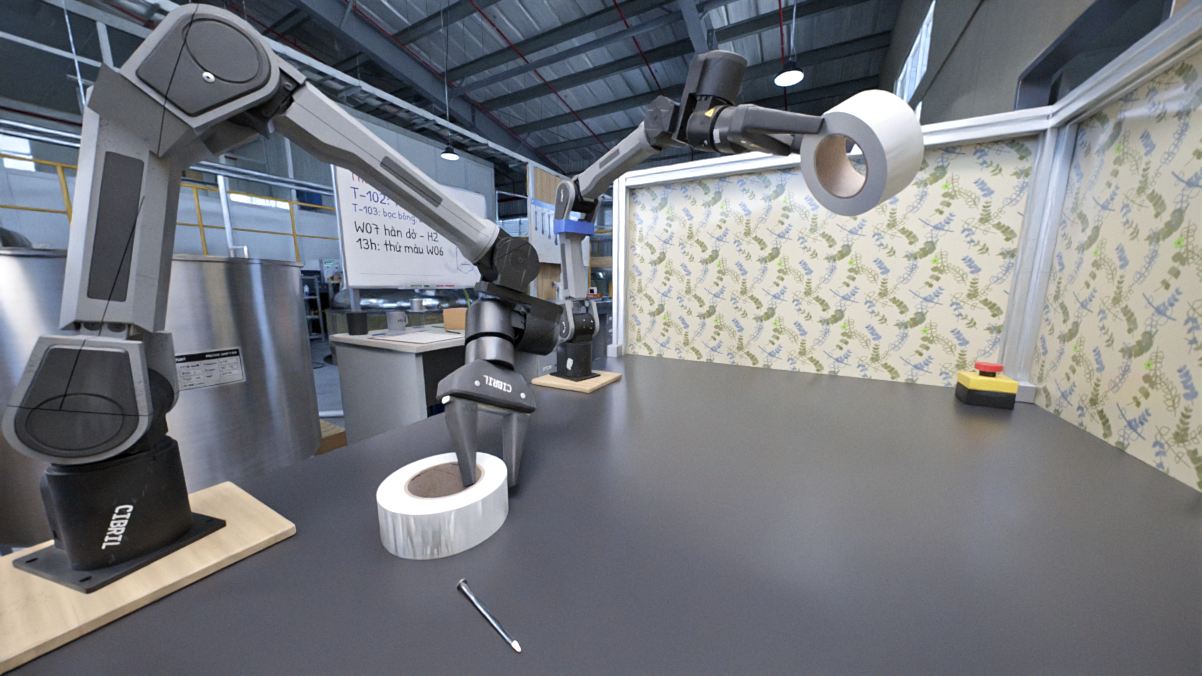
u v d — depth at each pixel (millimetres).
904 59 5311
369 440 546
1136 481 441
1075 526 358
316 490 414
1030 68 1968
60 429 252
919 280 851
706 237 1067
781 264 984
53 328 798
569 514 373
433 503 319
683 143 594
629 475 449
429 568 301
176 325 917
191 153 302
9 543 836
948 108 3216
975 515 374
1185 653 234
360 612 261
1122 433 528
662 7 6103
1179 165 480
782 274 986
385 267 1880
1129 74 521
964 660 229
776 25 6333
